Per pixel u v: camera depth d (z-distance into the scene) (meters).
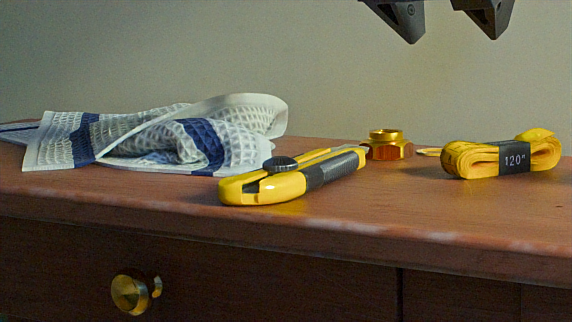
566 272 0.640
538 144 0.875
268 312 0.806
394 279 0.754
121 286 0.822
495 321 0.731
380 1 0.785
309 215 0.721
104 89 1.189
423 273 0.748
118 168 0.892
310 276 0.784
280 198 0.753
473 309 0.736
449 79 1.007
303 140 1.035
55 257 0.893
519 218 0.711
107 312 0.878
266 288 0.803
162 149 0.909
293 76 1.079
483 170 0.846
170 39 1.137
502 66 0.982
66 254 0.887
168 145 0.900
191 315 0.839
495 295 0.727
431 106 1.020
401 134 0.935
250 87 1.104
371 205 0.751
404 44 1.020
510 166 0.860
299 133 1.088
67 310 0.898
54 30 1.206
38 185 0.827
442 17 0.998
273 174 0.777
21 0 1.221
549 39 0.958
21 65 1.238
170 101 1.151
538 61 0.966
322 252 0.712
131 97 1.174
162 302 0.850
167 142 0.896
